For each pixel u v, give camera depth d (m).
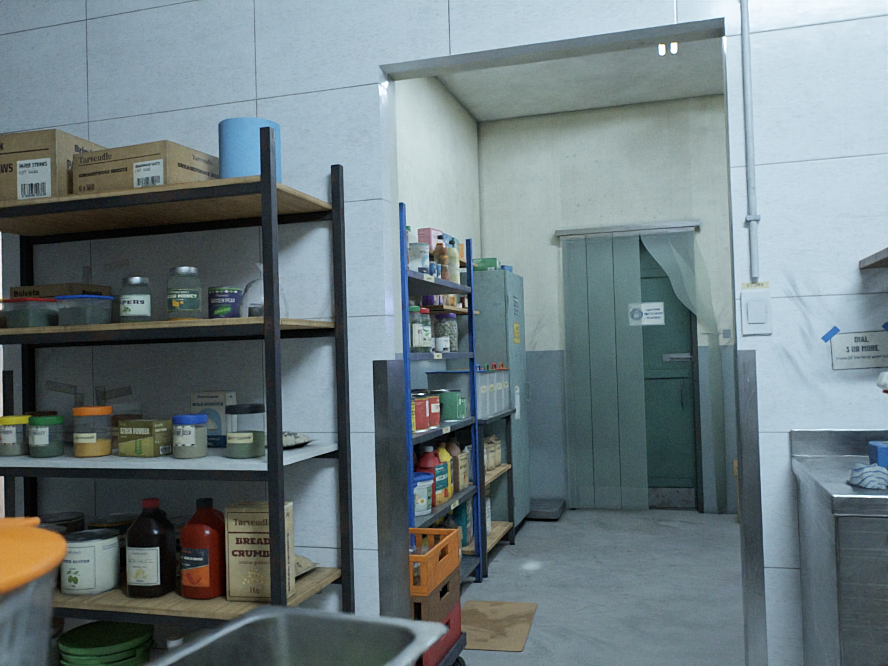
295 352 2.495
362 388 2.429
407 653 0.561
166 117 2.642
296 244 2.499
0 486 4.296
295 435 2.343
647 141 5.847
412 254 3.521
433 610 2.650
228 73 2.578
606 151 5.931
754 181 2.102
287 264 2.507
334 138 2.468
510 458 4.935
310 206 2.363
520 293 5.466
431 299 4.343
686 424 5.837
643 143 5.855
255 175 2.018
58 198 2.190
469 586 4.072
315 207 2.381
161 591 2.174
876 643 1.516
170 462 2.077
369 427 2.420
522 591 3.960
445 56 2.374
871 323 2.034
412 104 4.670
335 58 2.471
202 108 2.604
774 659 2.087
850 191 2.052
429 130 4.981
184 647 0.586
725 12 2.146
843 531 1.535
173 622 2.066
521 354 5.423
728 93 2.141
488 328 5.079
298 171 2.501
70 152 2.360
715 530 5.153
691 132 5.760
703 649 3.131
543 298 6.048
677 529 5.213
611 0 2.233
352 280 2.444
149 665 0.553
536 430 6.048
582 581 4.102
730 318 5.665
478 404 4.474
